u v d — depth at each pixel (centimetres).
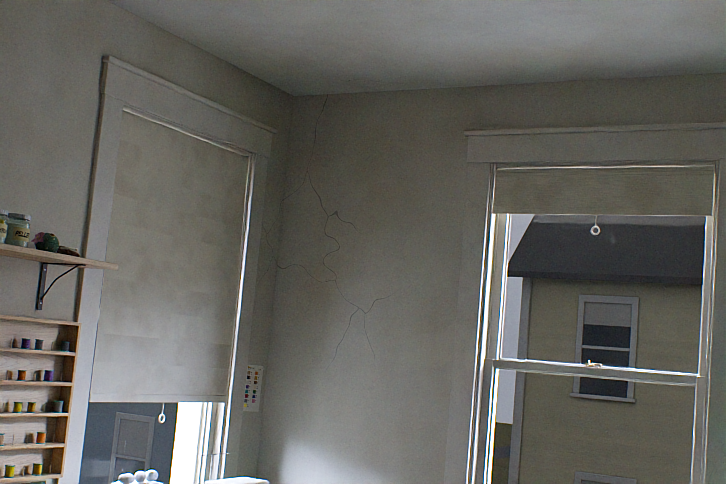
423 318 446.6
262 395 478.5
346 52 418.1
